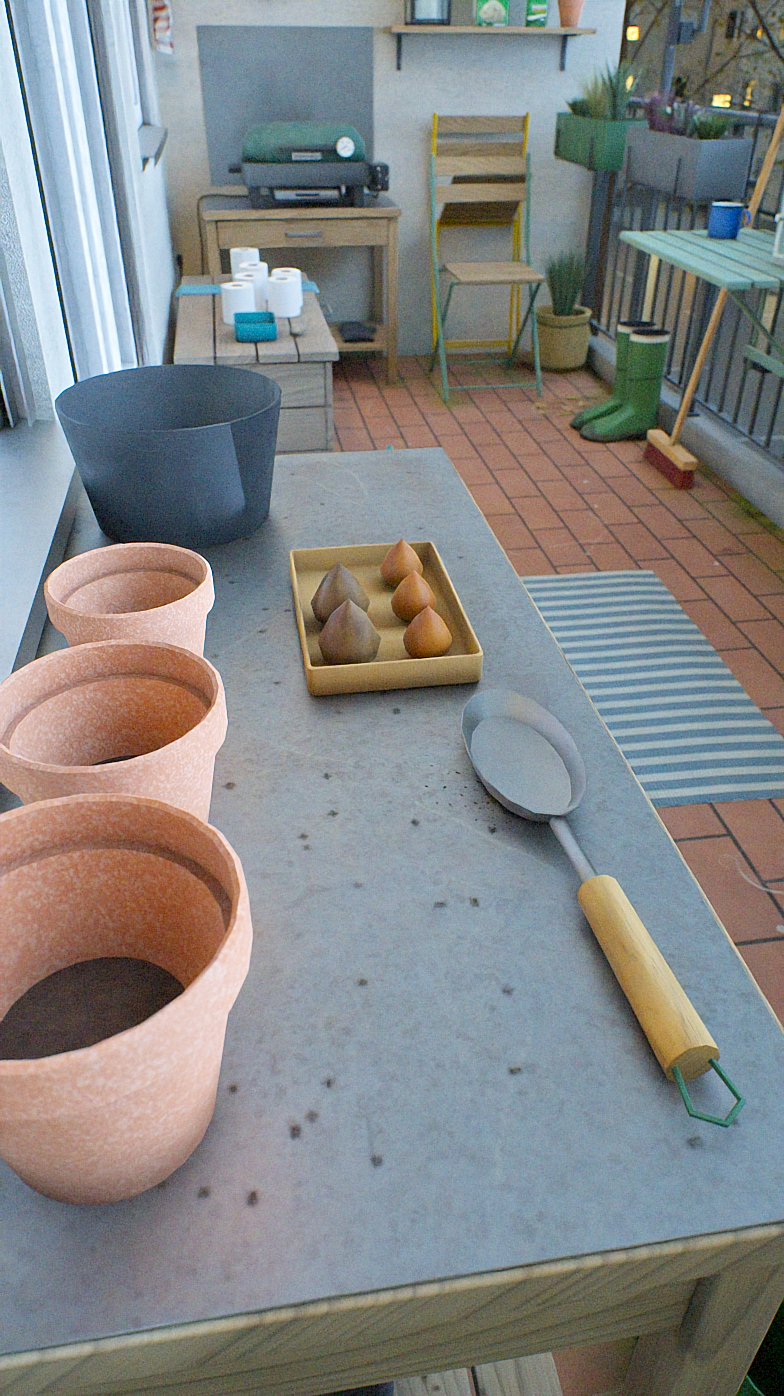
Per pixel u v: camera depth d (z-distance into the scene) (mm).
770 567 2602
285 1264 376
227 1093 437
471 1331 439
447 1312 380
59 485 924
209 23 3565
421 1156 412
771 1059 453
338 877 550
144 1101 349
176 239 3946
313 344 2727
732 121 2752
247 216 3530
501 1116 428
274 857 563
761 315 2799
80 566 673
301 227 3590
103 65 2175
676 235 2626
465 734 638
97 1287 368
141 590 698
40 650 754
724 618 2369
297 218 3588
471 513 979
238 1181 403
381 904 533
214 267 3625
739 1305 446
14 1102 314
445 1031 465
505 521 2844
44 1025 407
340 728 670
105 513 901
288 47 3641
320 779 623
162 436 823
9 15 936
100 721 562
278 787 616
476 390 3922
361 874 552
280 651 754
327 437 2813
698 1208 394
